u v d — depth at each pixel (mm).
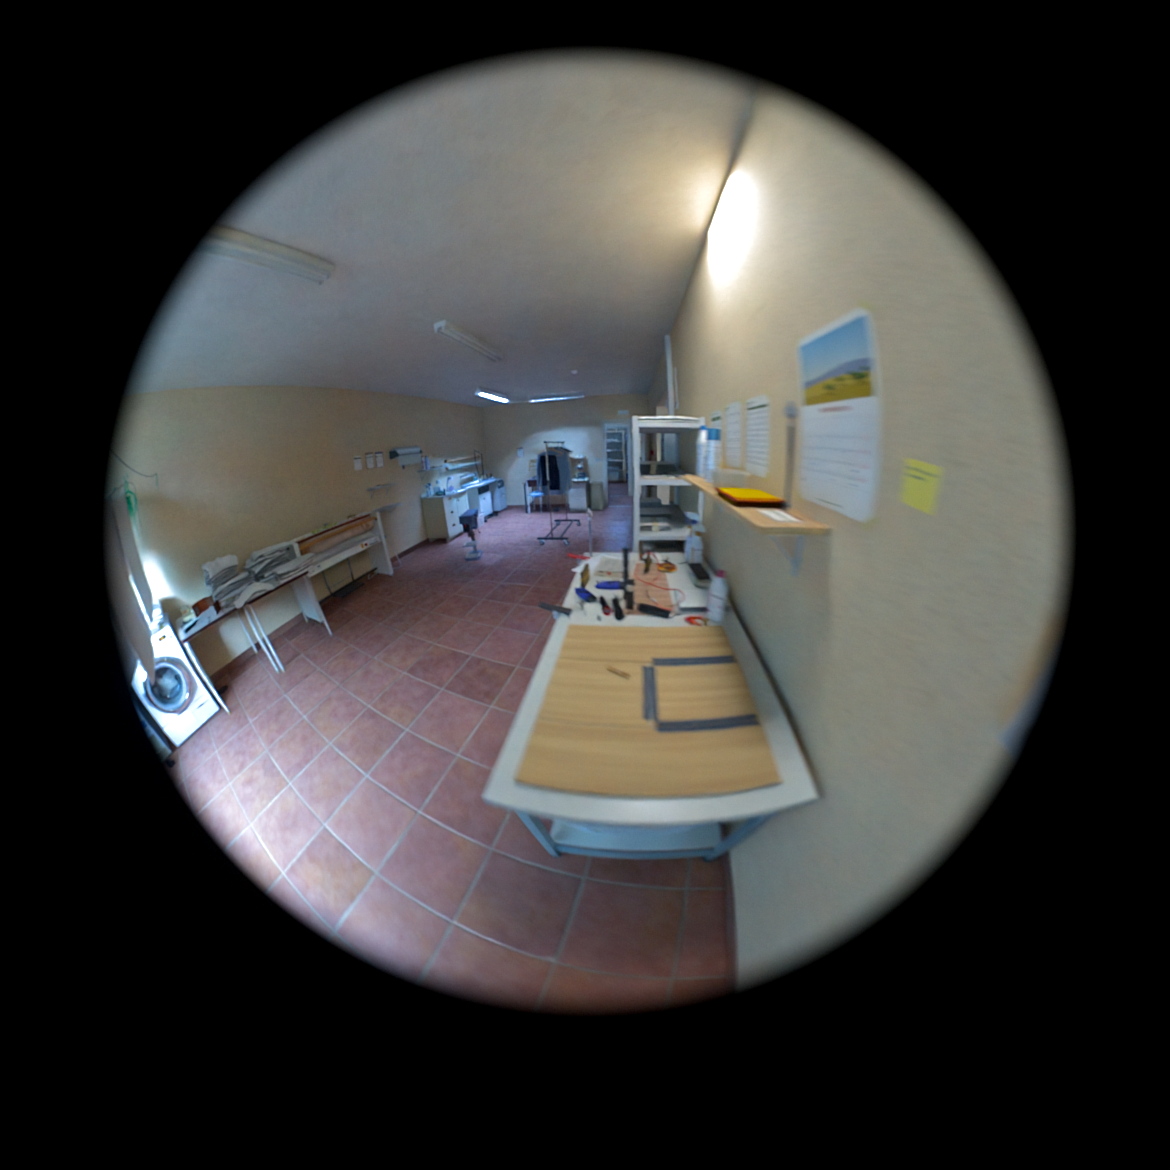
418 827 711
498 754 1228
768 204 368
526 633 2369
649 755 520
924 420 217
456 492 4971
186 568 810
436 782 987
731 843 487
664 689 722
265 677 1256
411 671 1800
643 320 2188
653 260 1222
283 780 595
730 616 1052
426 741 1235
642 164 481
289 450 2026
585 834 697
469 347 2369
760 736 508
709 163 415
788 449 624
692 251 1075
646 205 739
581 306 1906
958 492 172
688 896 455
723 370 1167
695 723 592
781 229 384
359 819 630
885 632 312
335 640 1990
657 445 4774
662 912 405
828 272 314
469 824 796
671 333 2406
